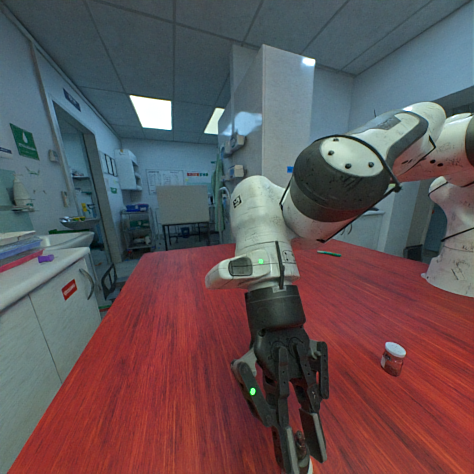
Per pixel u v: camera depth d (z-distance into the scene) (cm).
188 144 446.9
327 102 208.6
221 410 27.1
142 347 39.0
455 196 54.7
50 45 157.3
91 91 225.6
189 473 21.0
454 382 30.2
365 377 31.4
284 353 19.2
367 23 145.1
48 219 142.1
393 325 43.4
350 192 16.8
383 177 17.0
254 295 21.4
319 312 48.9
